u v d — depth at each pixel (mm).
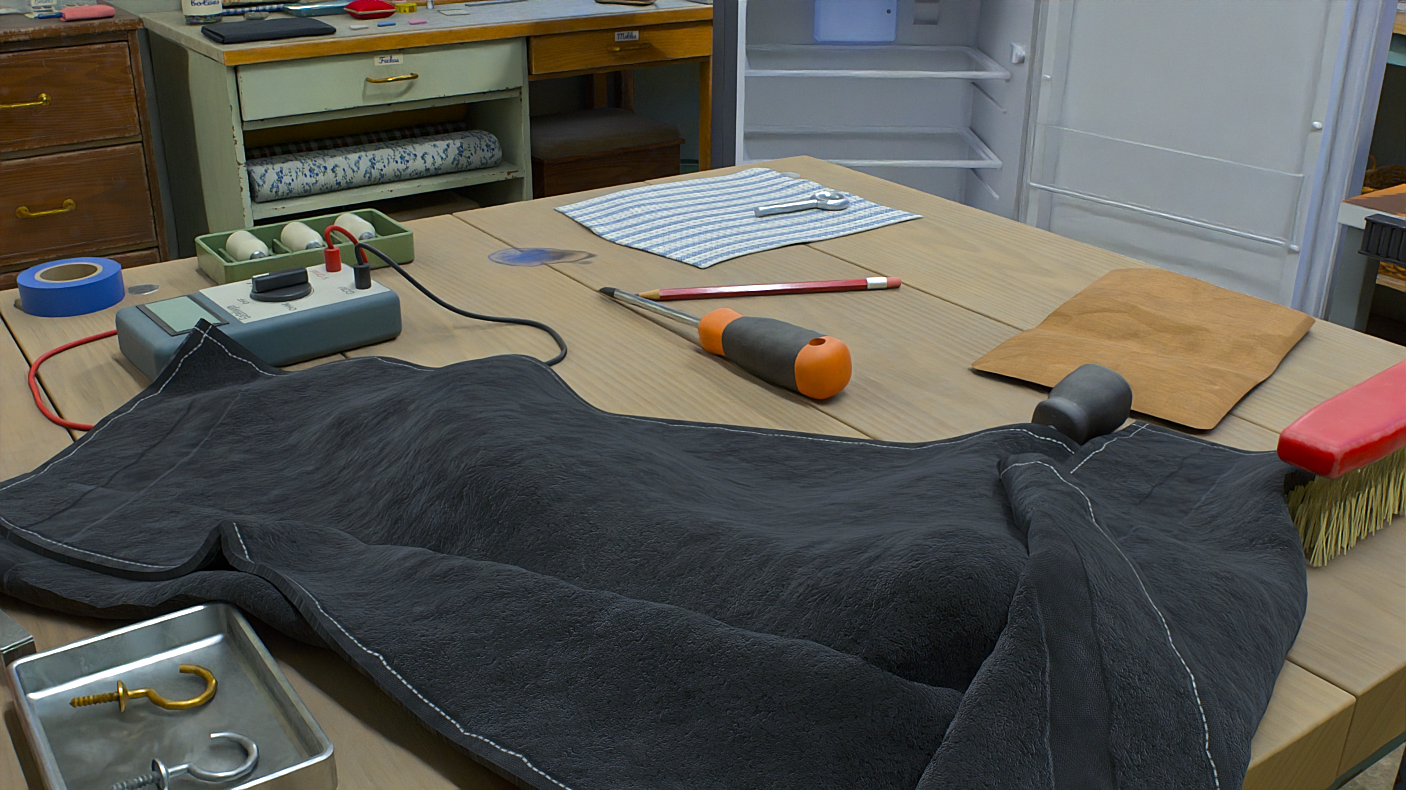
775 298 852
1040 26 2081
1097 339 784
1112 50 2009
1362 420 542
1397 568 550
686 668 425
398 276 886
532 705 429
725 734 409
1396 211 1535
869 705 398
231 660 479
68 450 630
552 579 473
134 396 702
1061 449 622
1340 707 463
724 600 461
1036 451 617
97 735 438
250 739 431
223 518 555
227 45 2524
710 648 426
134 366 740
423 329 796
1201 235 1986
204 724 445
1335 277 1867
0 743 437
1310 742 456
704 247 946
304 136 2887
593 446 554
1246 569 502
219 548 507
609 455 548
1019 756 378
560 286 870
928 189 2631
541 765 404
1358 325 1615
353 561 519
